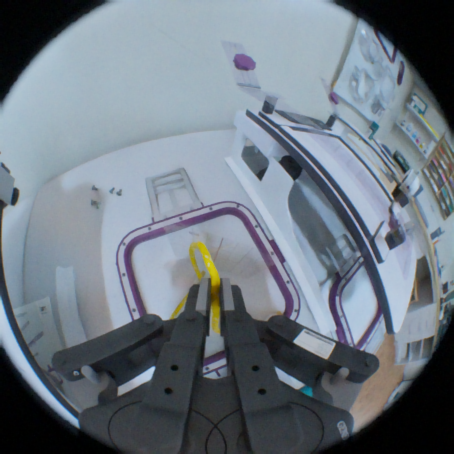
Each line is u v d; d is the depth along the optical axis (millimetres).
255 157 354
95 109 215
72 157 273
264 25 136
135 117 297
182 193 268
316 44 173
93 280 171
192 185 259
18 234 148
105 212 227
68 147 242
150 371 125
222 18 115
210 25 132
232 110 395
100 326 141
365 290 210
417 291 519
